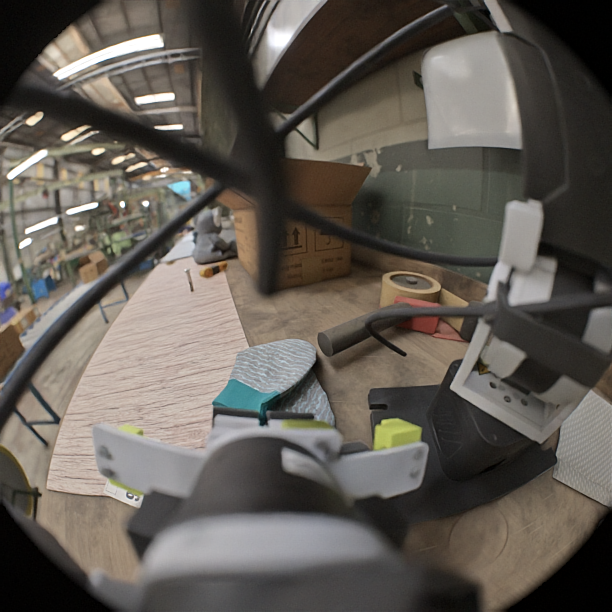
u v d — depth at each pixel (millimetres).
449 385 123
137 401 169
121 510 65
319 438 72
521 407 75
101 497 65
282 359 212
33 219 3999
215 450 62
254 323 324
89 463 86
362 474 72
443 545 55
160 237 59
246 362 211
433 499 85
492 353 74
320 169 315
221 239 678
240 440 64
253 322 327
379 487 72
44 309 2331
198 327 310
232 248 731
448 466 98
